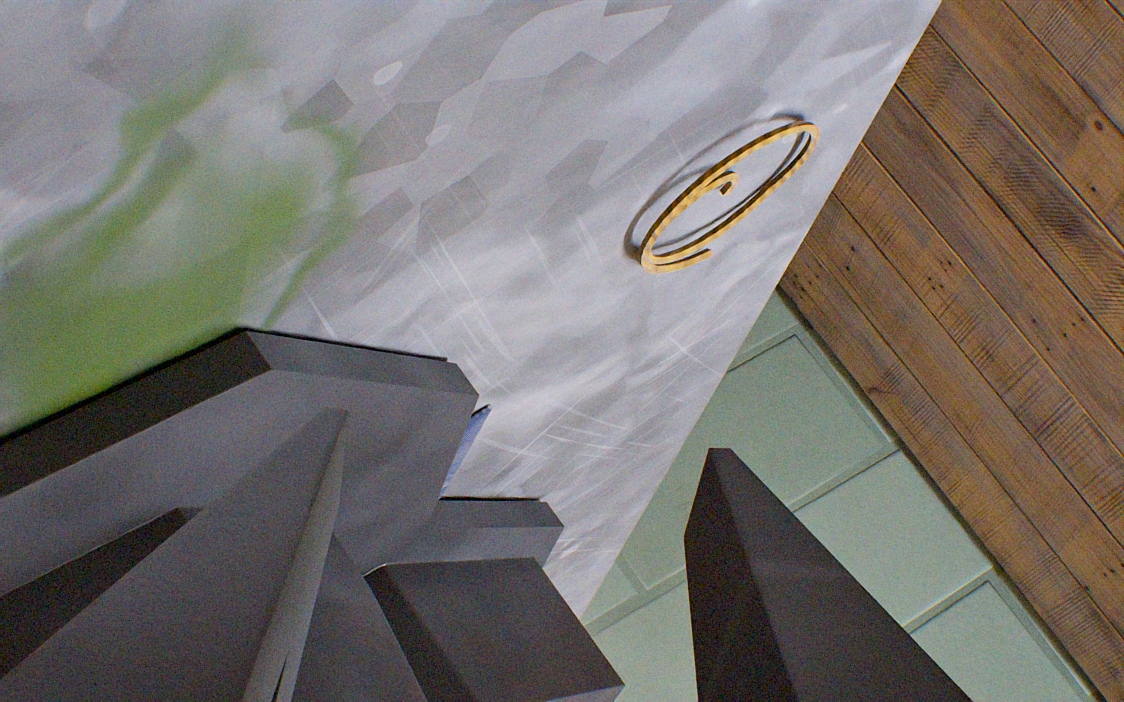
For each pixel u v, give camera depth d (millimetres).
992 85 2097
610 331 483
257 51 285
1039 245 2143
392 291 384
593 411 528
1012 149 2114
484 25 320
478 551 529
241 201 318
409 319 401
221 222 320
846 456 2507
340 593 405
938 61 2151
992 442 2355
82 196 288
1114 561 2260
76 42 257
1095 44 1950
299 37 289
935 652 2393
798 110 437
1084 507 2264
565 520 602
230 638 110
